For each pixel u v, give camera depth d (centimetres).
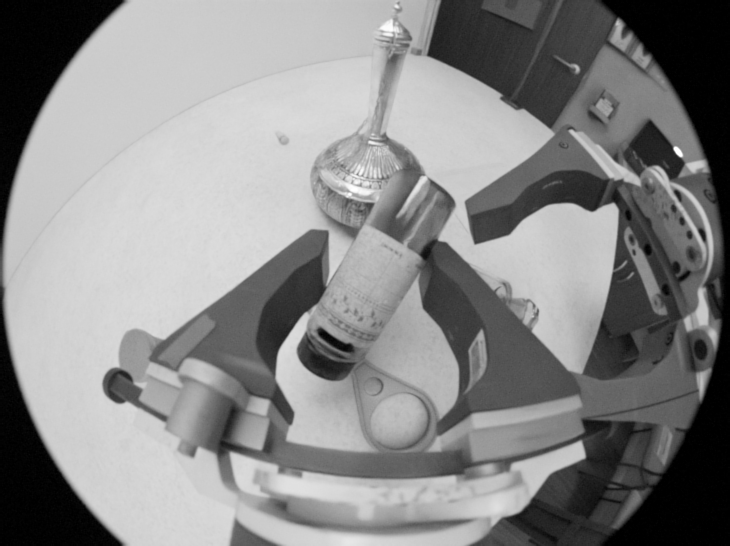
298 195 24.4
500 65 92.9
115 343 15.3
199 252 20.6
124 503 7.7
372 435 14.9
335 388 17.1
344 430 15.7
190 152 27.1
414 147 30.0
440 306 9.5
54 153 14.0
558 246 25.7
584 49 46.5
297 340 18.3
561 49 56.9
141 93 22.9
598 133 77.9
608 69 47.1
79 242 19.0
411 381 17.8
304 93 35.5
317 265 9.3
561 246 25.8
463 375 7.5
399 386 16.6
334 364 10.0
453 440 5.0
